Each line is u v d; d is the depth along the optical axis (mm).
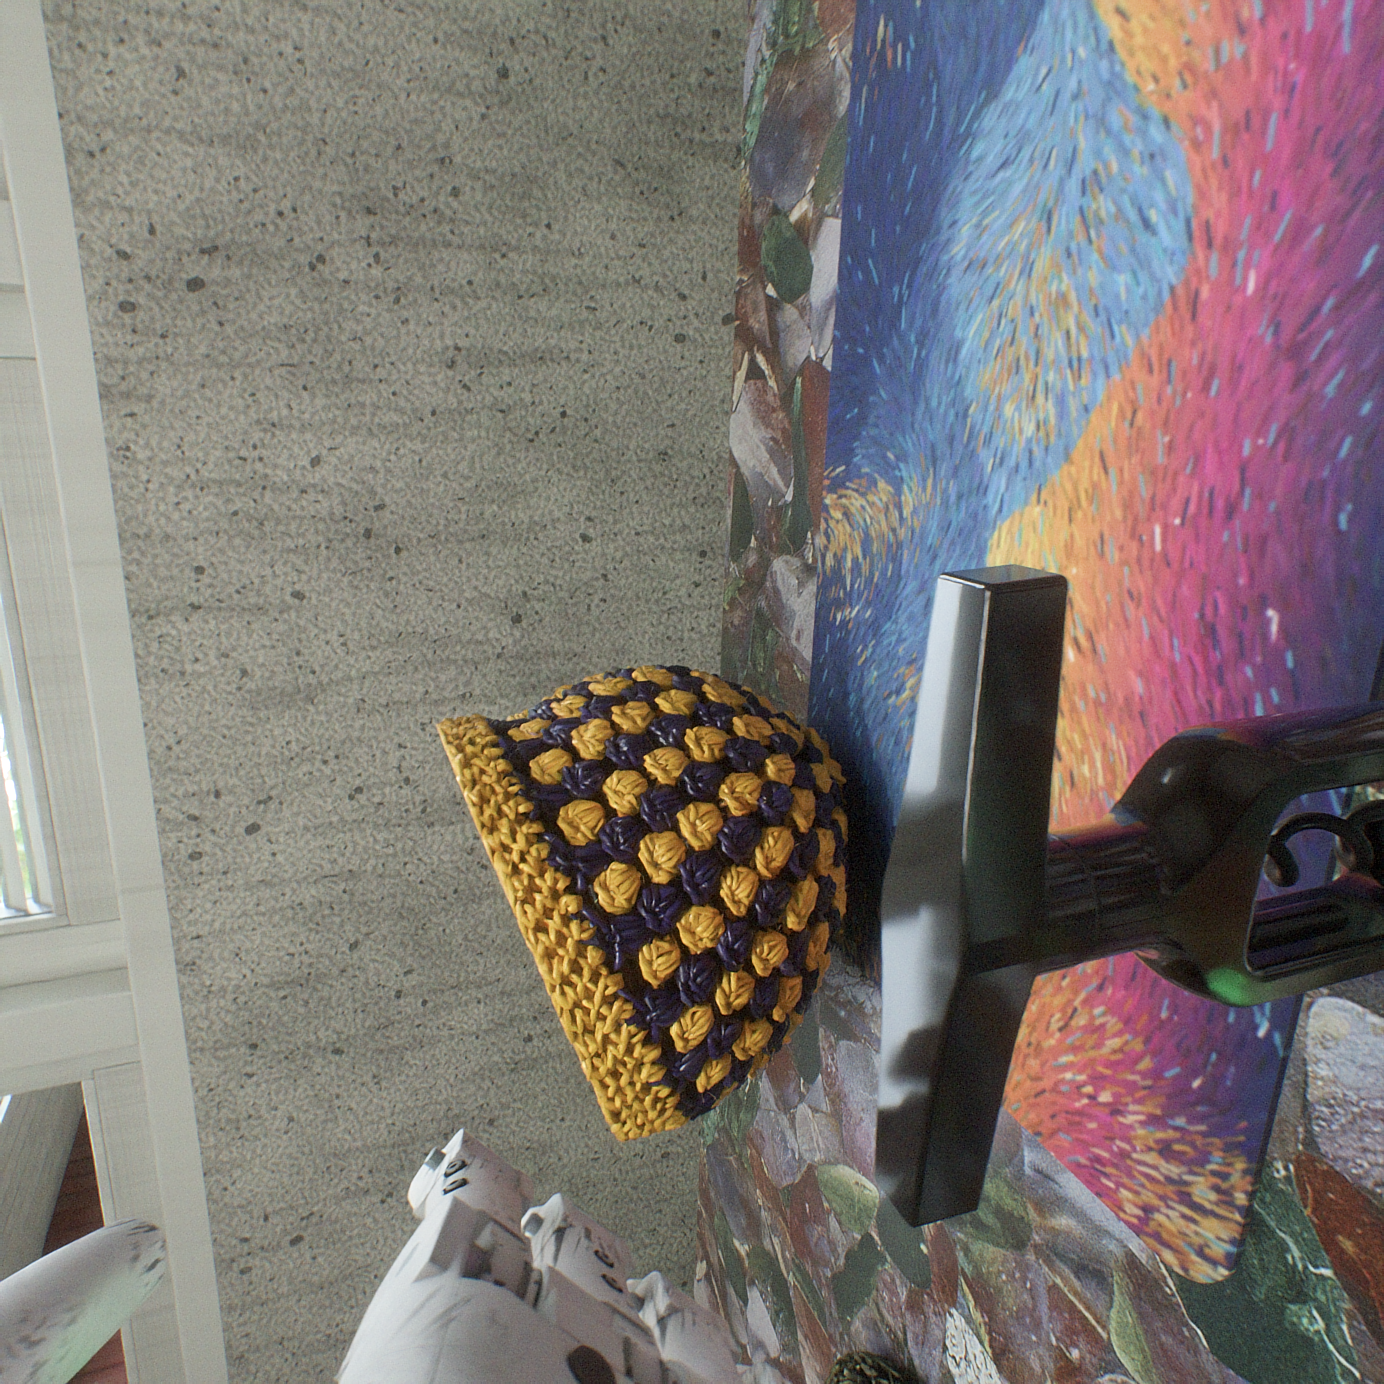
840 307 417
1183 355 264
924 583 379
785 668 497
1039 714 109
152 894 782
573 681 797
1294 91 231
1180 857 124
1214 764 129
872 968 438
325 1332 865
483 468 727
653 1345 122
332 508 695
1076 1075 324
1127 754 293
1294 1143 256
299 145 632
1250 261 244
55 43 575
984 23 323
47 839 787
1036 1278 356
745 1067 404
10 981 801
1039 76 303
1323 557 233
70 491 692
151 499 651
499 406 720
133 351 626
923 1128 122
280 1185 812
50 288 658
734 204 748
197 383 644
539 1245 153
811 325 446
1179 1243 290
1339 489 228
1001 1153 368
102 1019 792
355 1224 849
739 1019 382
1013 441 327
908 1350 442
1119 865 122
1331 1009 243
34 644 747
